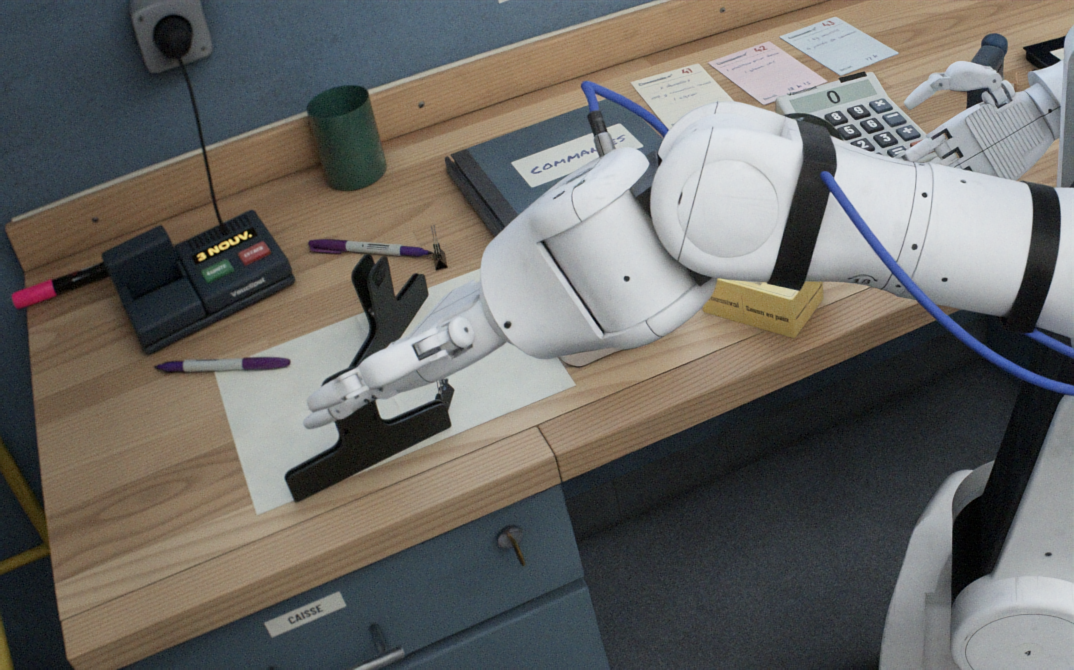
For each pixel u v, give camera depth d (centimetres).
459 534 103.8
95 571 91.7
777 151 66.9
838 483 207.3
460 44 142.7
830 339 113.6
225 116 130.6
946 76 112.3
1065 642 120.3
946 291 71.8
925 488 206.1
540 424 105.5
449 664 111.5
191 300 113.7
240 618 95.1
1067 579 119.5
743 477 208.7
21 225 120.8
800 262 68.6
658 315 69.8
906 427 217.2
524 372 110.4
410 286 115.2
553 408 106.9
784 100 140.3
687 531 199.6
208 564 92.8
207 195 132.2
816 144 68.6
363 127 130.8
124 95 122.4
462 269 122.4
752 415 204.9
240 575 92.0
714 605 188.0
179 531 95.4
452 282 120.7
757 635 183.6
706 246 67.8
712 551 196.3
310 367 111.1
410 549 101.6
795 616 186.3
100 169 124.9
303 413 106.4
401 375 69.7
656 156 72.1
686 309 70.4
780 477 208.6
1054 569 118.7
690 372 110.3
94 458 101.8
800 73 151.1
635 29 152.9
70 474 100.1
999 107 114.7
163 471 100.7
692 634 183.8
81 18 115.5
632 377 109.9
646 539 198.3
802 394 208.9
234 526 96.0
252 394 108.3
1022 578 119.3
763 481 207.9
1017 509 115.1
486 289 71.5
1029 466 111.7
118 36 118.9
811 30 159.9
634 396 108.0
